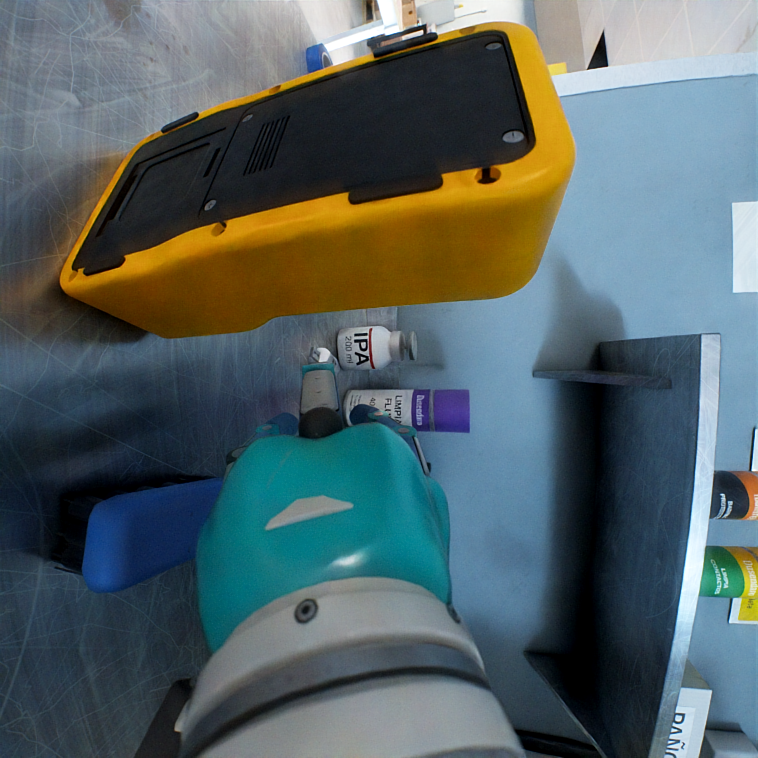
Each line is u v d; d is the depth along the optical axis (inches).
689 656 17.62
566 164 2.47
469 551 21.51
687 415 10.58
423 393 16.20
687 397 10.58
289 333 11.77
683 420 10.80
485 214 2.70
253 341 9.65
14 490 3.93
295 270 3.76
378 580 2.12
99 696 4.68
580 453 18.99
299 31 12.15
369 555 2.23
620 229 17.38
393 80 3.63
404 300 4.33
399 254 3.35
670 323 17.00
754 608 16.25
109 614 5.06
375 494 2.69
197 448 7.39
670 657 10.68
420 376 21.62
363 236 3.10
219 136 4.47
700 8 63.47
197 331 5.53
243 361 9.17
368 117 3.46
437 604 2.03
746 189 15.18
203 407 7.62
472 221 2.79
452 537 21.80
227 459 5.11
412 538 2.50
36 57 3.91
